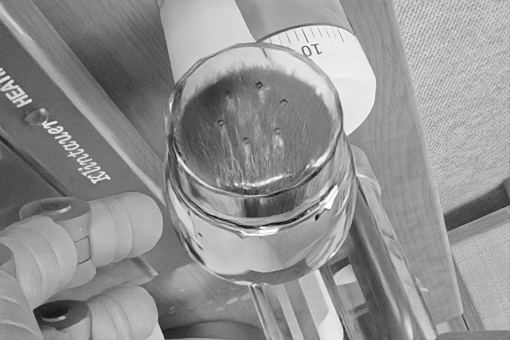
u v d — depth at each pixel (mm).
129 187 427
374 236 458
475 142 2725
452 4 2102
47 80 345
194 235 261
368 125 542
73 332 165
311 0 391
